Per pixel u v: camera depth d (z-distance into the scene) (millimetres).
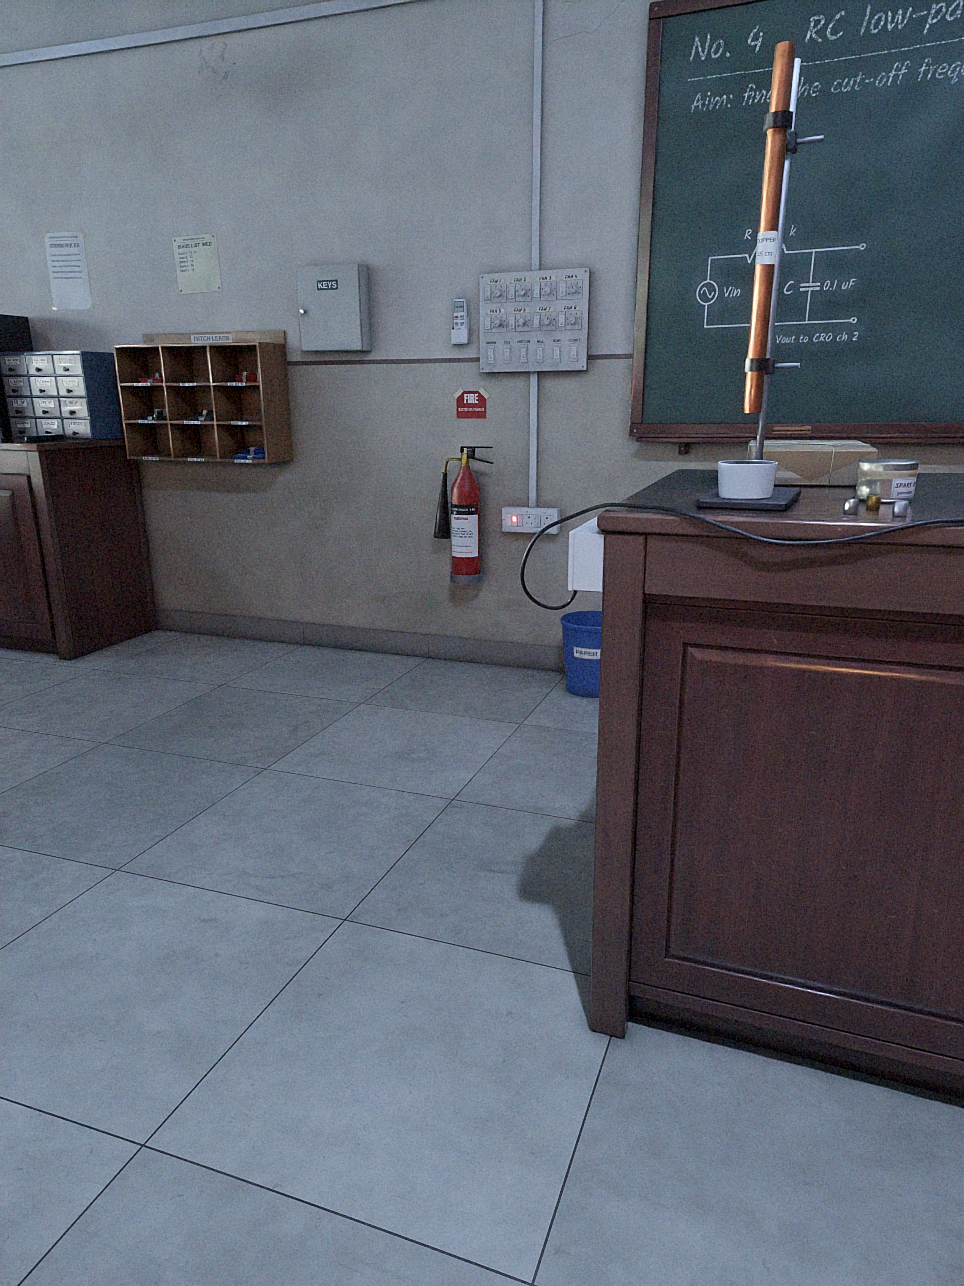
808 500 1374
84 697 3228
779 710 1285
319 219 3338
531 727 2897
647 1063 1458
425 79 3071
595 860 1437
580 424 3190
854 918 1329
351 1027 1544
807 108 2680
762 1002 1422
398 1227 1184
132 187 3584
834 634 1231
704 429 3010
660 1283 1111
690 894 1415
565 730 2869
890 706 1229
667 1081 1421
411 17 3035
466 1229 1180
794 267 2798
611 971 1481
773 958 1393
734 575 1238
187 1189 1244
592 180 2963
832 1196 1227
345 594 3737
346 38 3130
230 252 3506
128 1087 1423
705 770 1350
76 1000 1626
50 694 3264
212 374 3470
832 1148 1301
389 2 3033
